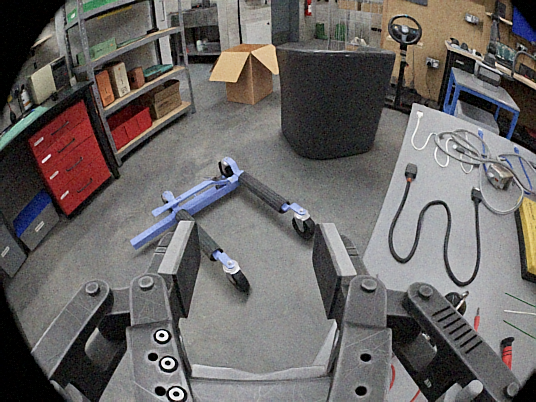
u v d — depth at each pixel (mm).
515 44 1588
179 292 83
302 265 1184
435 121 613
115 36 1573
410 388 207
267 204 1456
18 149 1161
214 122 2143
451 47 1682
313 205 1447
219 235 1307
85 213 1411
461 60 1749
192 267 103
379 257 332
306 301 1058
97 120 1331
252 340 935
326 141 1614
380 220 377
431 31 2092
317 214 1401
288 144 1869
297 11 4092
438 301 72
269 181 1590
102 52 1285
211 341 924
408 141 533
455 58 1771
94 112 1287
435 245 341
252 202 1468
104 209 1437
